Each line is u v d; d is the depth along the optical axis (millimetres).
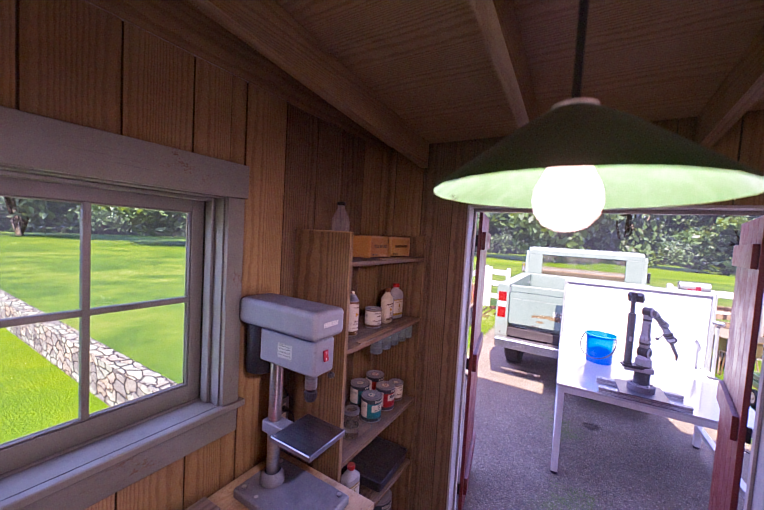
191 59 1018
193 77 1027
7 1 694
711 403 2406
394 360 2018
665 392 2454
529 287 4124
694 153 204
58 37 764
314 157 1506
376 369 2087
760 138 1243
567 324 3638
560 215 298
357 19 994
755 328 1384
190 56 1015
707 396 2521
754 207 1254
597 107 272
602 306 3476
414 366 1948
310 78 1095
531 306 4116
